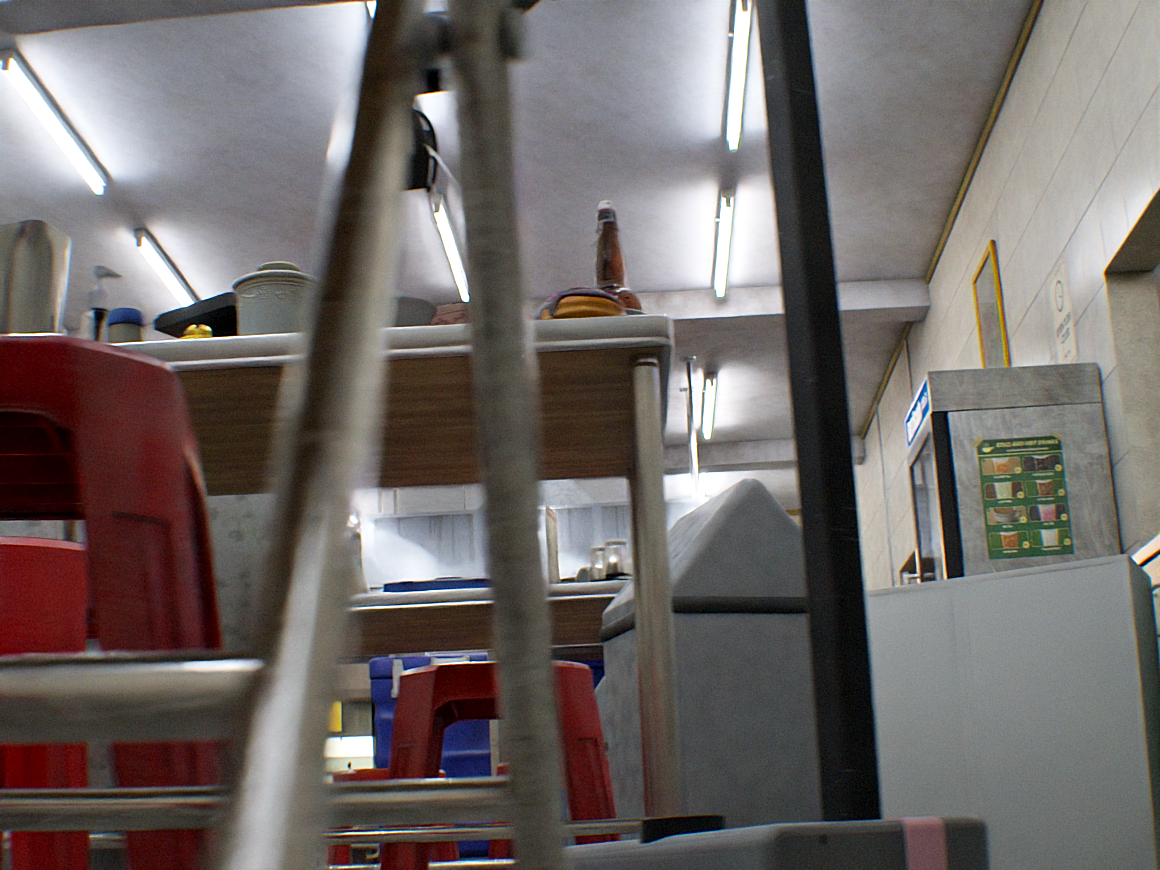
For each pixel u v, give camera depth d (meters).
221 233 8.167
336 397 0.382
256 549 2.665
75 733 0.320
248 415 2.090
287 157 7.389
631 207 8.113
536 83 6.840
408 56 0.523
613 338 1.900
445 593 3.445
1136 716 3.427
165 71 6.554
